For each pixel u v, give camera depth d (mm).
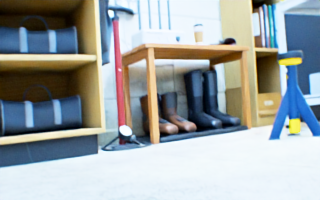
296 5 1870
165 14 2315
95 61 1553
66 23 1901
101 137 2018
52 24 1870
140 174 924
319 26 2288
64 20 1908
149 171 959
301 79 2432
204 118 2124
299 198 546
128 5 2113
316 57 2320
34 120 1485
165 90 2286
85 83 1677
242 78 2182
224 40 2198
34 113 1484
